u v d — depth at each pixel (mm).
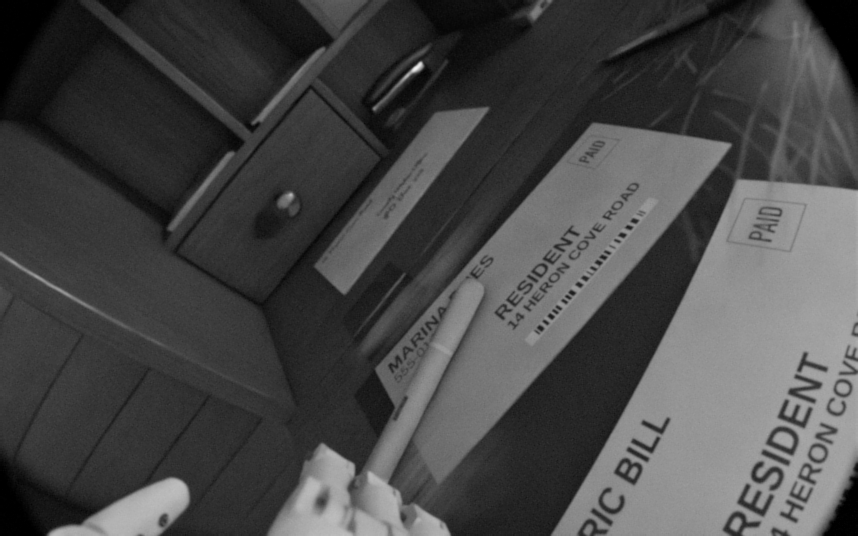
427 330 278
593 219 237
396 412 231
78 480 661
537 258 249
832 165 159
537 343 215
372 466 221
